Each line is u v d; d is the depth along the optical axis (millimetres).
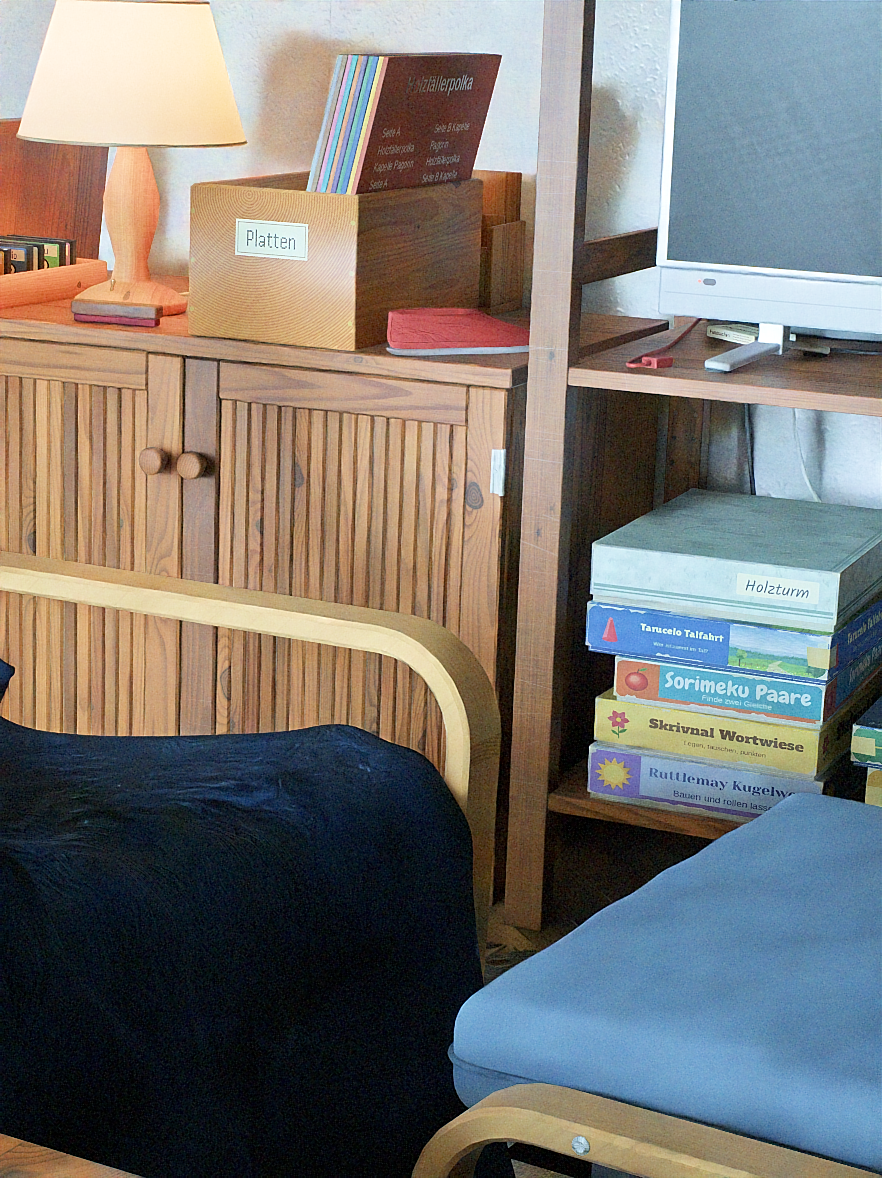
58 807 1912
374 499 2861
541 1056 1601
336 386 2849
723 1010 1598
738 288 2761
